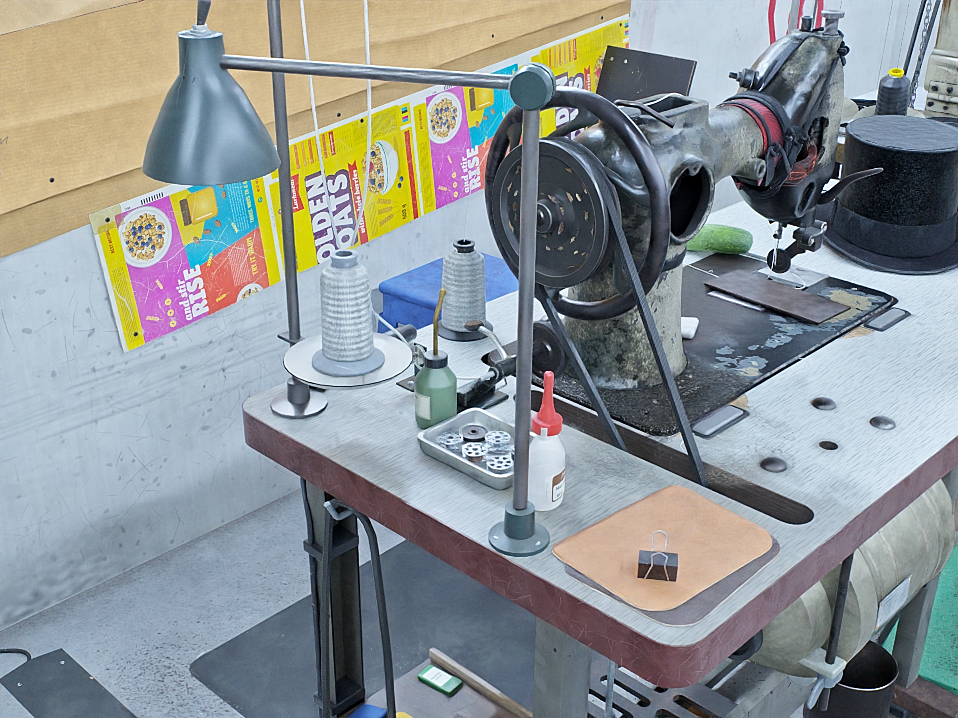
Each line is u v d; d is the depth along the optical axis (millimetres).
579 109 1146
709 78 3180
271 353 2358
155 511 2270
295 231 2294
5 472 2010
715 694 1779
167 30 1953
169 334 2166
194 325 2200
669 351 1301
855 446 1190
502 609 2164
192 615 2145
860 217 1671
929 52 3818
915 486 1165
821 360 1369
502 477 1096
